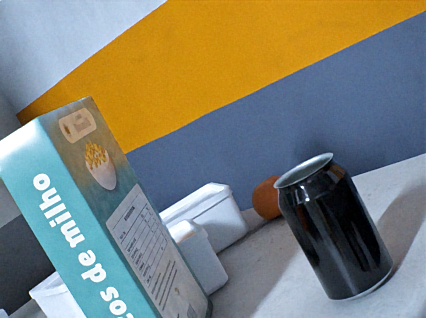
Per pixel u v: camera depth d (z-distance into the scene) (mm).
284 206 550
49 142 532
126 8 1174
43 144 533
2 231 1461
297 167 587
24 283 1461
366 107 960
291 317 596
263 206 913
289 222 555
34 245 1504
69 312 920
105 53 1262
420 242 588
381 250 550
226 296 744
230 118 1138
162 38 1153
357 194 549
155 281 598
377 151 982
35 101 1481
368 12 889
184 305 640
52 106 1447
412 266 552
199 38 1101
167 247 688
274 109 1070
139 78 1234
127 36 1204
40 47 1382
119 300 552
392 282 546
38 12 1336
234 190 1209
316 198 531
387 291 536
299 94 1026
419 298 497
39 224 546
